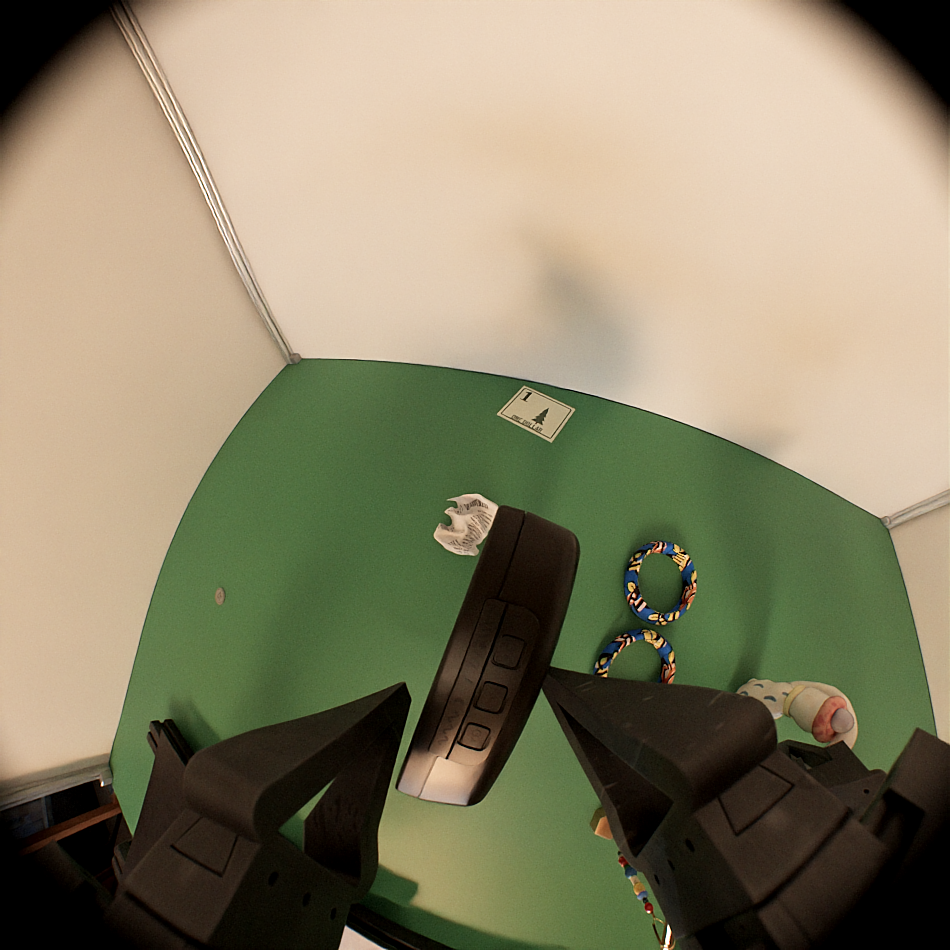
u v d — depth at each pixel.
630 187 0.126
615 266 0.205
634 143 0.086
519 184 0.161
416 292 0.311
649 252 0.175
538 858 0.083
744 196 0.073
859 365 0.090
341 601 0.249
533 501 0.290
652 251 0.172
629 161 0.103
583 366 0.328
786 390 0.191
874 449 0.121
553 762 0.153
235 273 0.284
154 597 0.236
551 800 0.127
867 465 0.142
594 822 0.098
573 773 0.142
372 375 0.426
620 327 0.262
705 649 0.183
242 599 0.248
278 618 0.238
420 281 0.295
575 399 0.359
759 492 0.258
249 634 0.225
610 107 0.064
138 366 0.179
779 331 0.149
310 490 0.321
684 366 0.260
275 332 0.423
